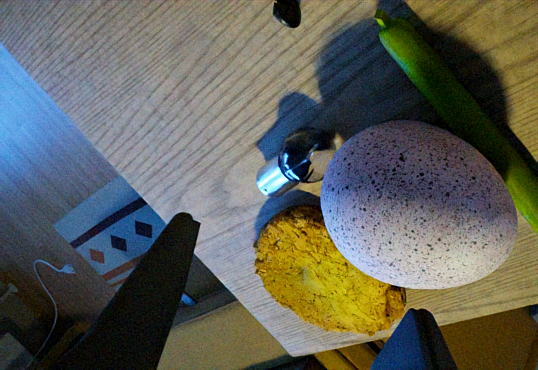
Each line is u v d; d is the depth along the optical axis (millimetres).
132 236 1885
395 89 274
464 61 252
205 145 346
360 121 292
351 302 349
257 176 323
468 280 241
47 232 2111
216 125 334
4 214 2176
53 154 1830
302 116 305
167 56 321
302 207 334
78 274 2184
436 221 231
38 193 1993
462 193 231
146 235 1849
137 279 71
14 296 2529
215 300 1108
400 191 237
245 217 367
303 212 330
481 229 229
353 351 1018
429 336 86
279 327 416
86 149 1745
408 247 236
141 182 391
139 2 308
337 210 254
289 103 304
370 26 262
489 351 1187
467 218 229
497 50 243
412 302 347
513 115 256
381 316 348
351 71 279
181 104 336
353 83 282
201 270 1337
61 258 2173
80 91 366
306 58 285
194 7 295
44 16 343
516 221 238
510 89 250
